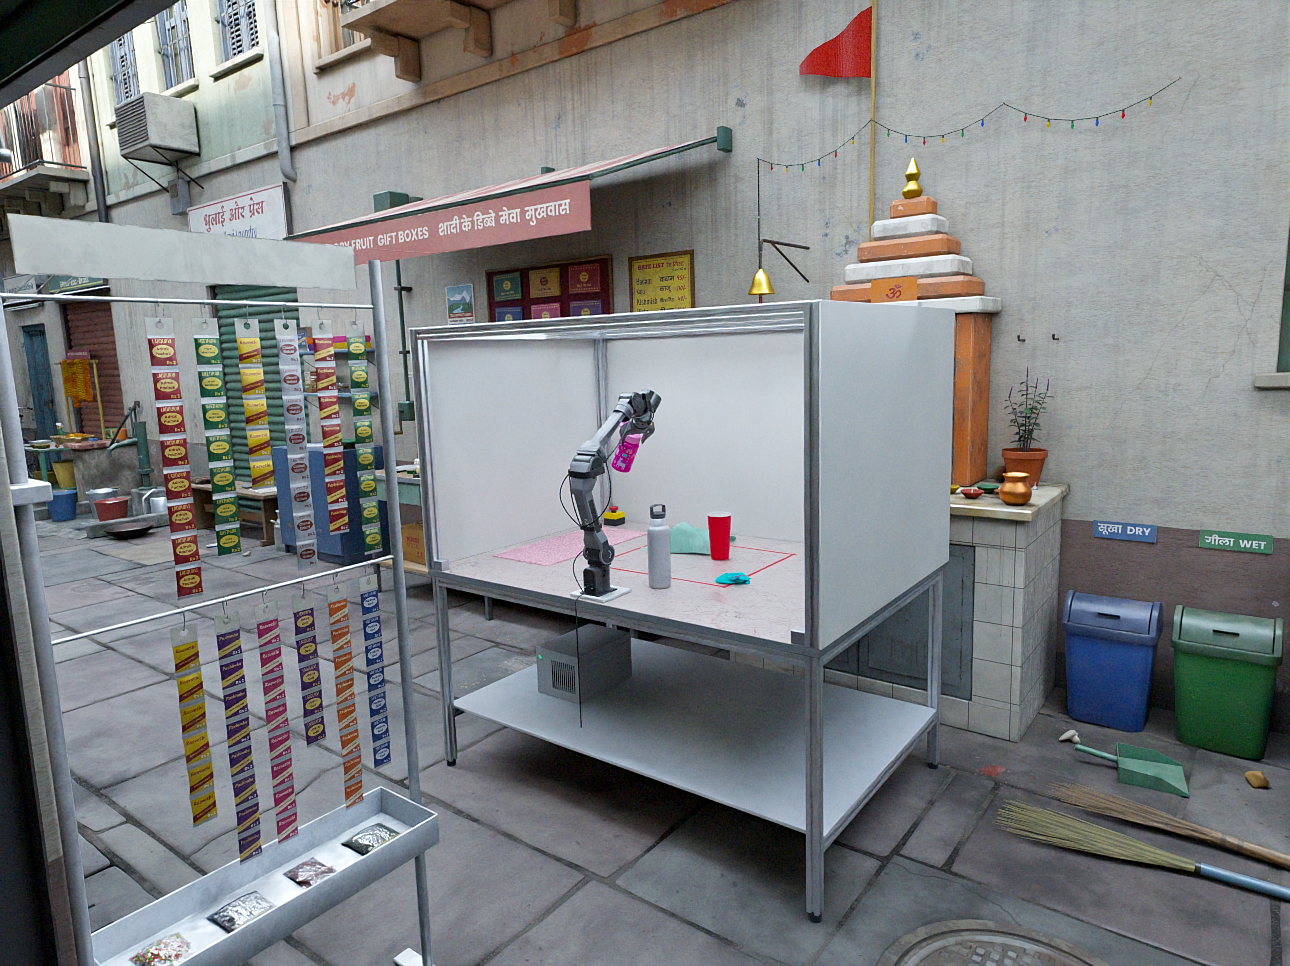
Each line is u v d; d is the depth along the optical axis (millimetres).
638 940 2132
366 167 6021
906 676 3341
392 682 3899
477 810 2764
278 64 6396
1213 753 2993
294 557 6471
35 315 10481
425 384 2870
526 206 3655
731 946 2104
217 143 7236
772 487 3219
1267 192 2936
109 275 1391
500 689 3184
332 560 6259
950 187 3574
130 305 8766
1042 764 2949
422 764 3092
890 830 2579
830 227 3928
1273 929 2122
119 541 7303
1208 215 3045
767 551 3050
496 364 3172
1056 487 3366
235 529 1586
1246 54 2923
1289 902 2213
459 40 5263
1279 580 3066
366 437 1800
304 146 6453
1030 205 3395
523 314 5230
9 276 10846
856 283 3650
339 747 3251
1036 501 3089
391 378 6188
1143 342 3221
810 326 1948
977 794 2764
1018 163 3401
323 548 6229
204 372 1522
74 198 8933
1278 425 3005
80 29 744
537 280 5102
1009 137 3409
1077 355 3365
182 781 3039
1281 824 2558
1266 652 2865
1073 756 3000
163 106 7146
